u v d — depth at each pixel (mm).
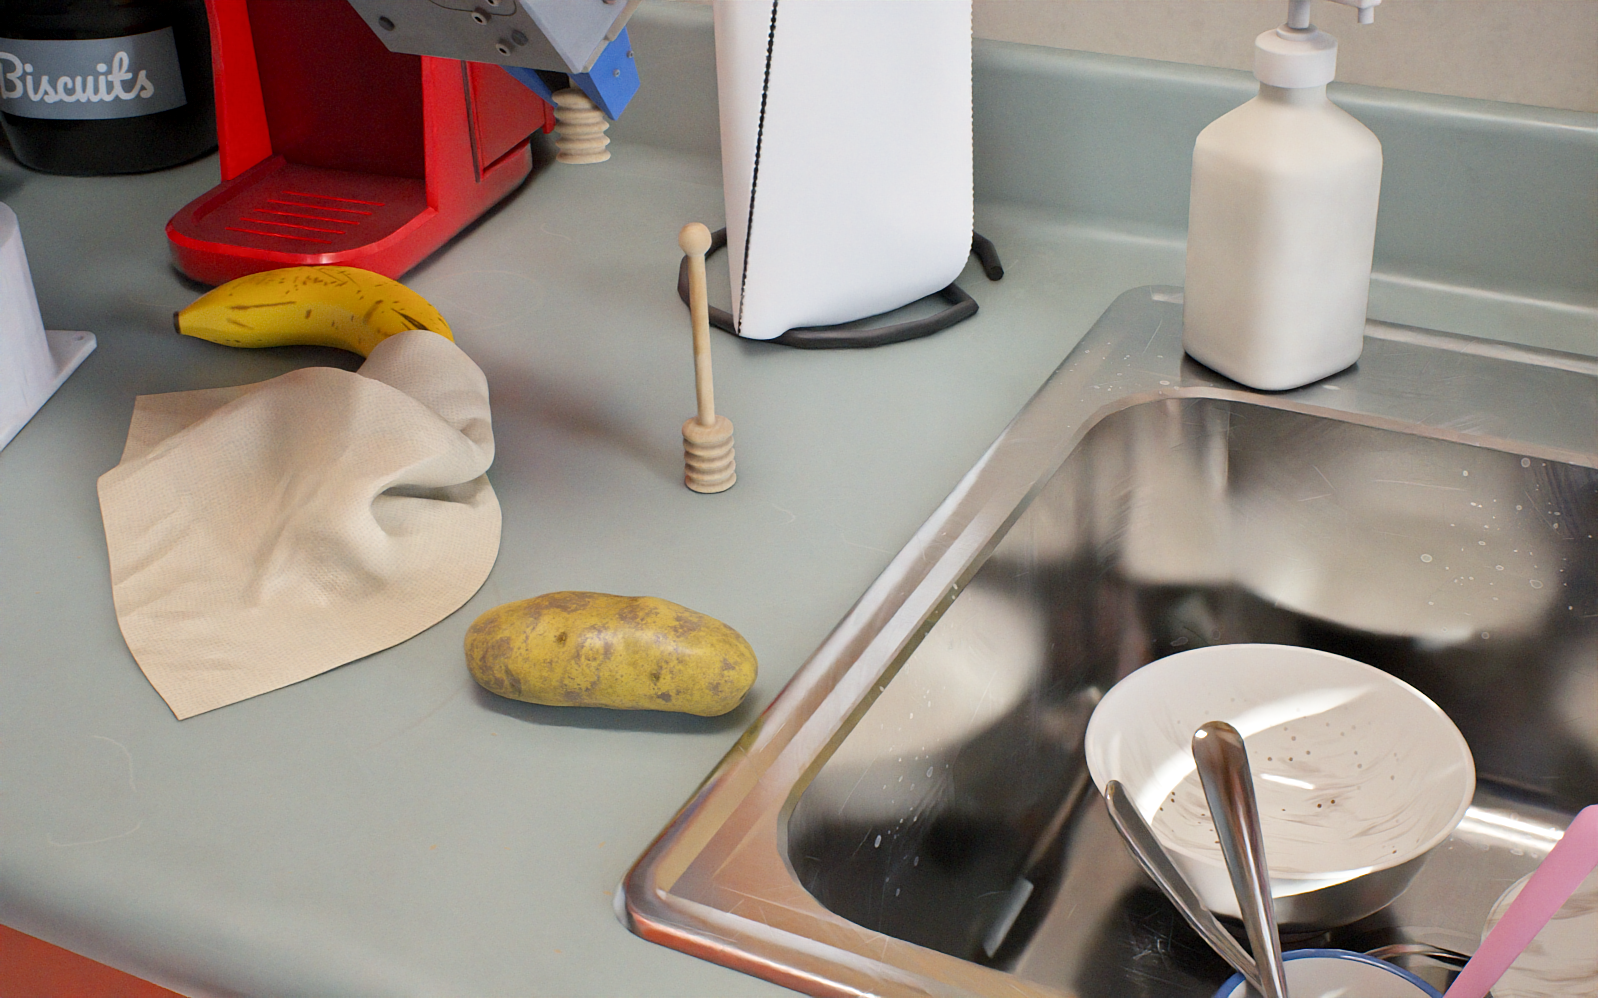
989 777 823
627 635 690
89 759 699
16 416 901
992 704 814
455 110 1027
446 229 1037
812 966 595
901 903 761
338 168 1087
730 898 623
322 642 748
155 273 1038
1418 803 857
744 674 690
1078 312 959
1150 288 967
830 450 858
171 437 841
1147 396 885
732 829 650
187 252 1005
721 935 607
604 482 843
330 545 766
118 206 1115
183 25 1130
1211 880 793
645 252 1036
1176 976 831
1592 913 833
